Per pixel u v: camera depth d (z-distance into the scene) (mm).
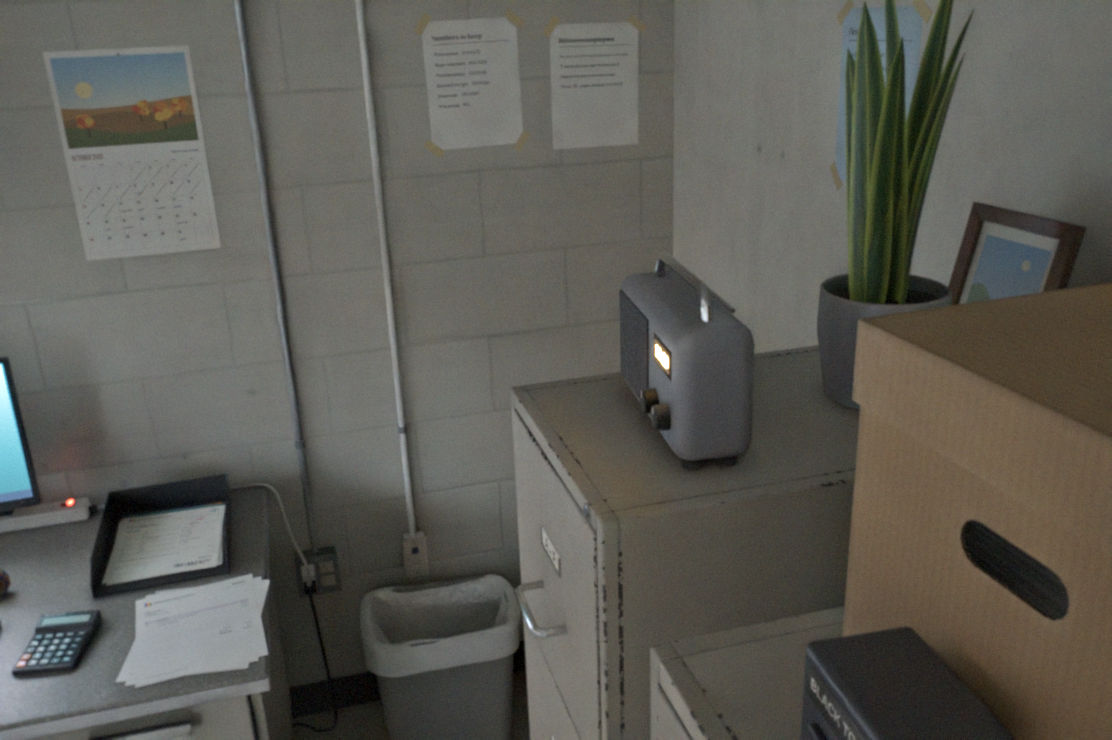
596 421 1152
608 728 1012
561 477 1059
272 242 2196
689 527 955
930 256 1490
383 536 2541
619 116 2339
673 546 957
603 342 2529
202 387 2285
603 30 2262
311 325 2307
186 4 2015
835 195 1725
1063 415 491
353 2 2100
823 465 1023
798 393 1210
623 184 2401
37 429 2215
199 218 2156
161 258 2166
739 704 681
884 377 630
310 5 2079
